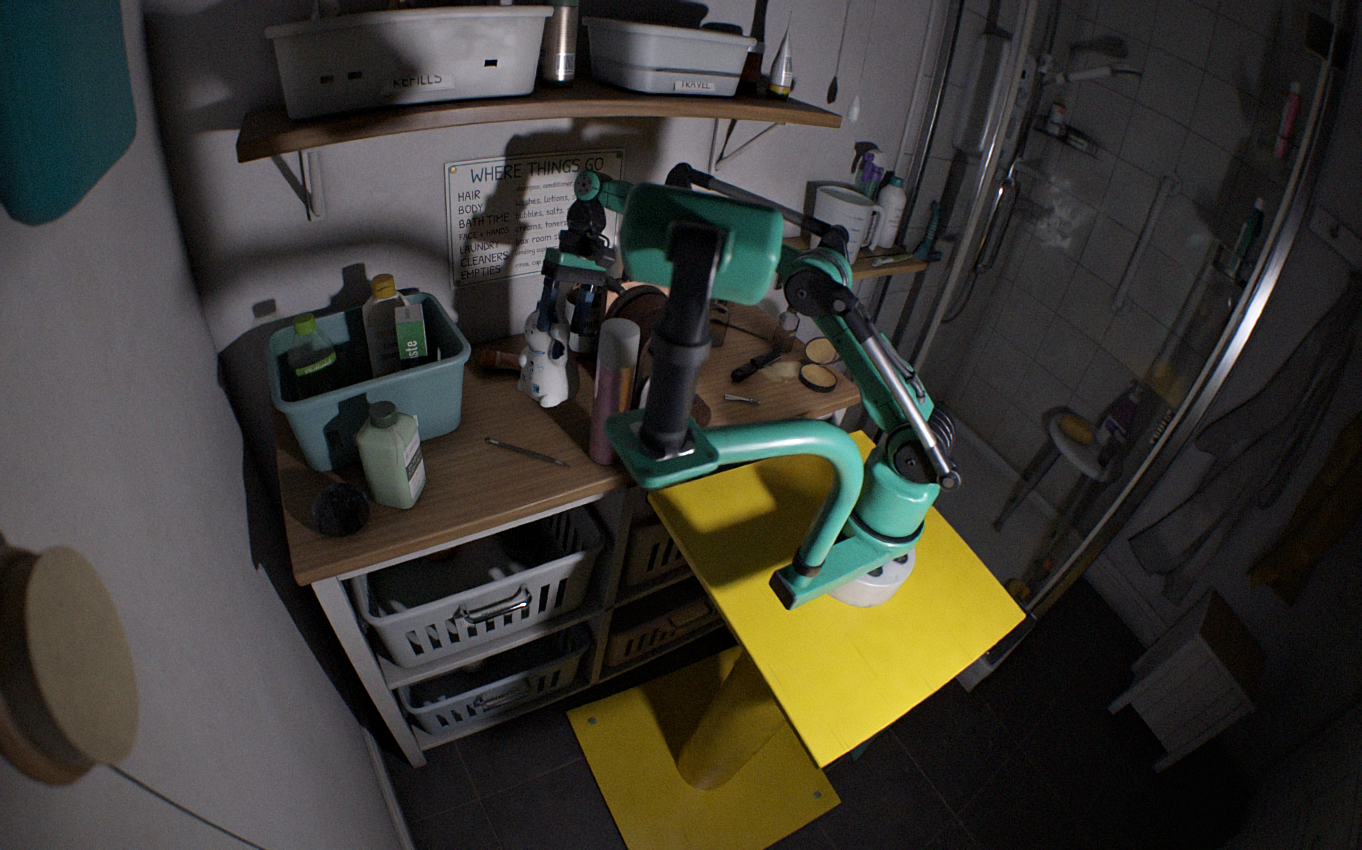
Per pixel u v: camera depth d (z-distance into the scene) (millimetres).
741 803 1149
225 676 427
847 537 616
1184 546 1144
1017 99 1027
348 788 741
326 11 458
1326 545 650
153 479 396
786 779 1189
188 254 670
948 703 1327
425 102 556
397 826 986
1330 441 680
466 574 1080
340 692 1054
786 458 823
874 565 586
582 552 901
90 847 146
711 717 1009
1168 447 759
